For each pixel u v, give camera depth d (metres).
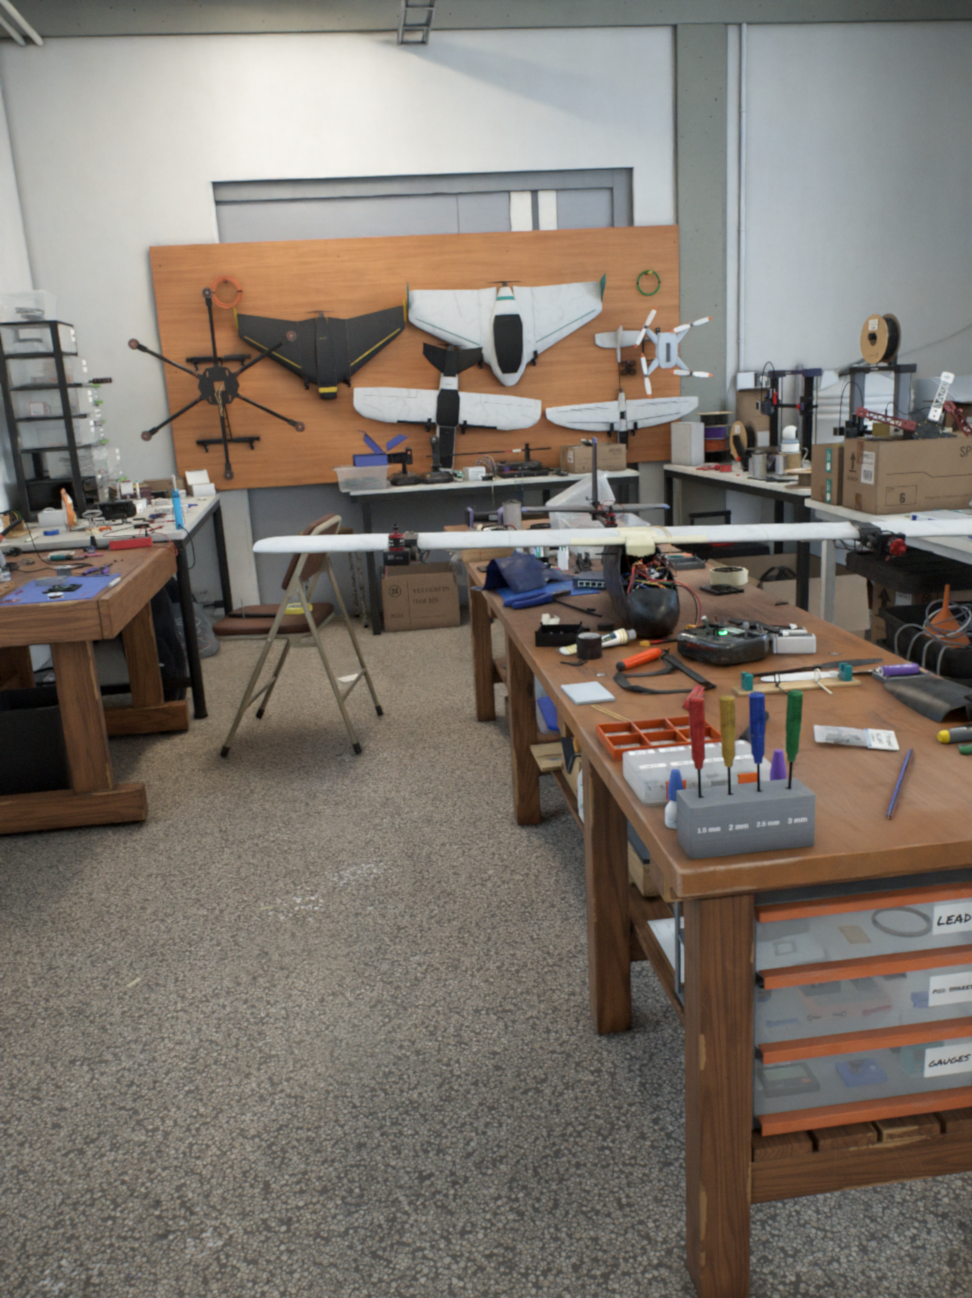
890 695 1.650
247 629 3.548
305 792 3.294
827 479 3.679
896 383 4.245
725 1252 1.390
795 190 5.547
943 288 5.780
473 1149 1.720
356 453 5.549
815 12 5.313
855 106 5.481
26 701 3.347
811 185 5.551
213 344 5.178
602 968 1.963
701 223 5.497
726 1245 1.387
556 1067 1.912
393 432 5.547
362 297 5.359
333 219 5.343
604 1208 1.582
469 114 5.249
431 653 4.910
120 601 2.988
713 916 1.260
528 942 2.342
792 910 1.308
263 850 2.892
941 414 5.407
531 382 5.576
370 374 5.458
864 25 5.388
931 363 5.876
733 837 1.135
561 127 5.320
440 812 3.081
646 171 5.426
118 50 4.980
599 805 1.879
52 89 4.984
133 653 3.848
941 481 3.346
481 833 2.921
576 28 5.215
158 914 2.566
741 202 5.506
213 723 4.043
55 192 5.094
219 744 3.795
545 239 5.406
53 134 5.031
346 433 5.517
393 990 2.186
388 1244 1.539
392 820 3.043
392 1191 1.640
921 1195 1.573
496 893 2.574
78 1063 2.003
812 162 5.523
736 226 5.553
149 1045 2.046
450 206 5.400
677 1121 1.757
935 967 1.354
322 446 5.517
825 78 5.427
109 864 2.859
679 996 1.711
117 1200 1.653
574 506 3.110
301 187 5.266
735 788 1.164
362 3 5.038
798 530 2.281
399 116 5.209
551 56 5.232
